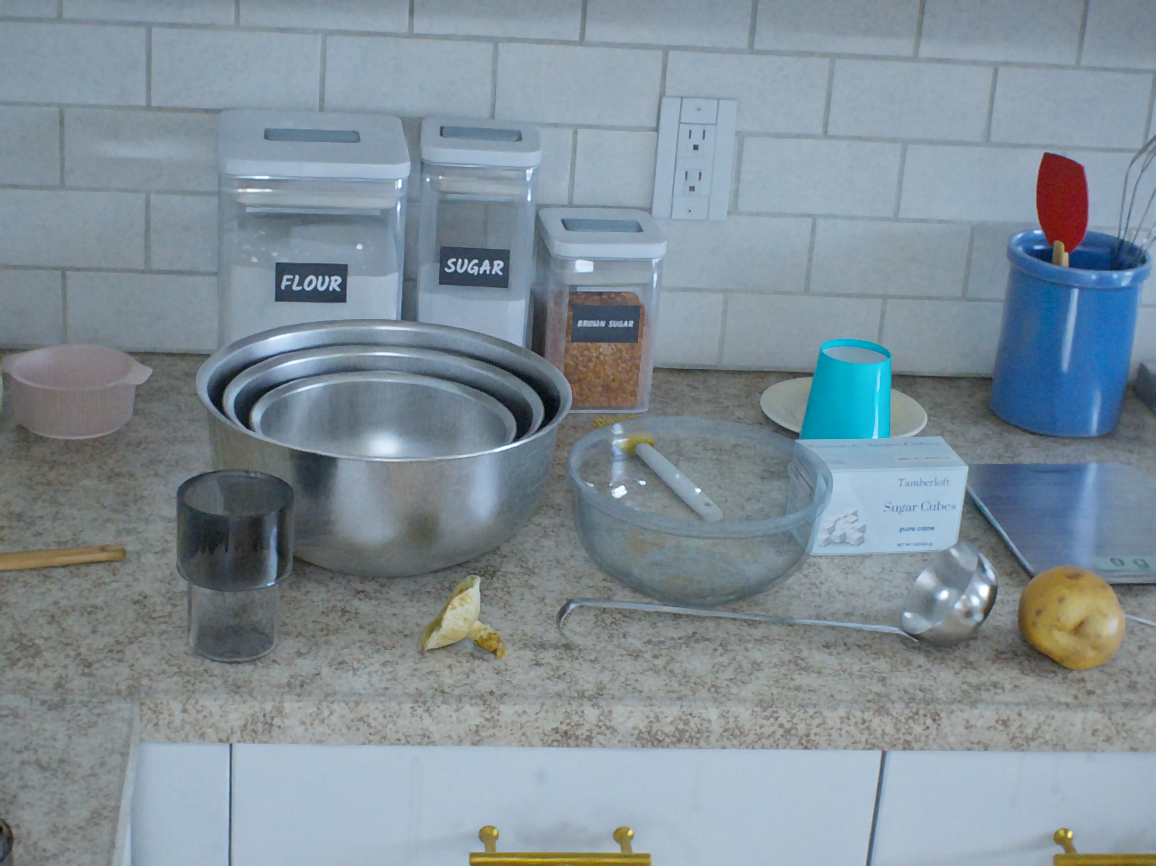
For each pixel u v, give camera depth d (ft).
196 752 5.193
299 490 5.399
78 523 5.858
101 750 4.858
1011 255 6.795
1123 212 7.102
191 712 5.123
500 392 5.985
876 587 5.842
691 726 5.261
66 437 6.334
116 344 6.952
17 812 4.616
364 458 5.297
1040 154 7.002
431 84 6.735
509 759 5.279
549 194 6.901
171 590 5.555
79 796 4.687
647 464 6.429
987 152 6.983
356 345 6.087
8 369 6.353
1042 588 5.440
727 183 6.922
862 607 5.732
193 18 6.591
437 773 5.275
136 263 6.860
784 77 6.830
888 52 6.830
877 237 7.056
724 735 5.279
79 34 6.576
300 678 5.204
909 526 6.010
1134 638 5.677
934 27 6.814
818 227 7.025
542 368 5.929
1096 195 7.071
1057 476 6.437
